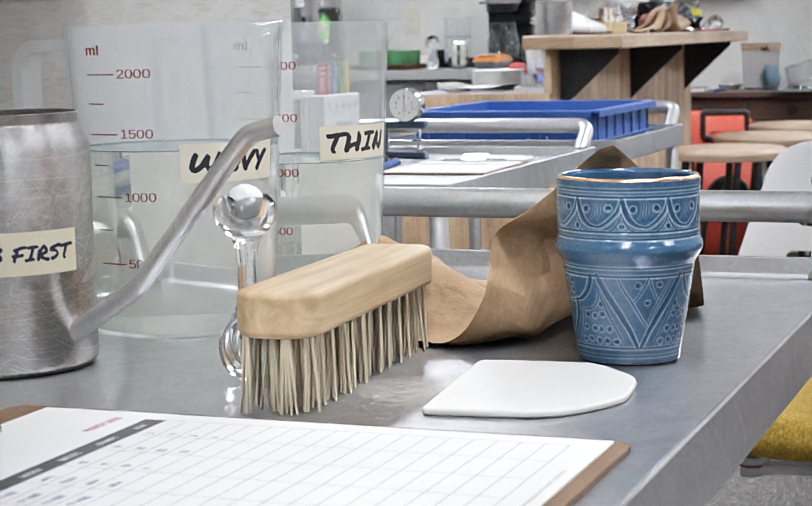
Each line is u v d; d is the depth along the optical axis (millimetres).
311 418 893
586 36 4733
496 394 922
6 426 870
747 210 1405
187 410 918
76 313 1031
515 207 1471
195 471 771
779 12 7651
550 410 882
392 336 1040
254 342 923
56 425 869
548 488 730
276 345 907
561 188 1016
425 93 4981
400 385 972
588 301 1012
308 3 7982
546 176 2701
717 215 1416
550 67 4811
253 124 954
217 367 1036
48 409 908
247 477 759
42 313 1013
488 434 830
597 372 975
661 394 933
